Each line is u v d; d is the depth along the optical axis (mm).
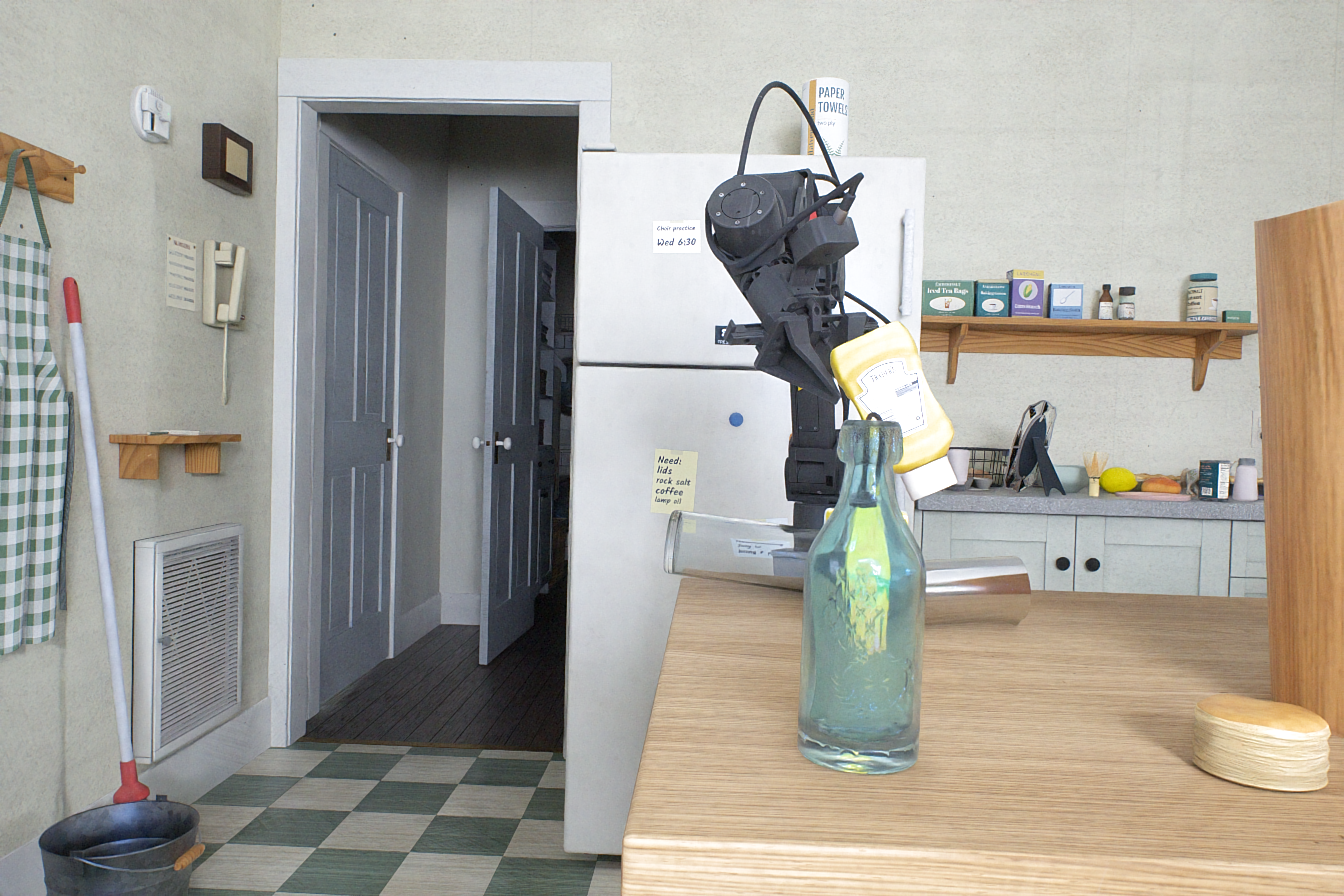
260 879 2262
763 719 564
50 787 2126
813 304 892
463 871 2330
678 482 2313
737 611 889
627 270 2306
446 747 3195
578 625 2333
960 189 3040
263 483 3089
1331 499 559
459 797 2783
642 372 2311
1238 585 2467
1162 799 457
